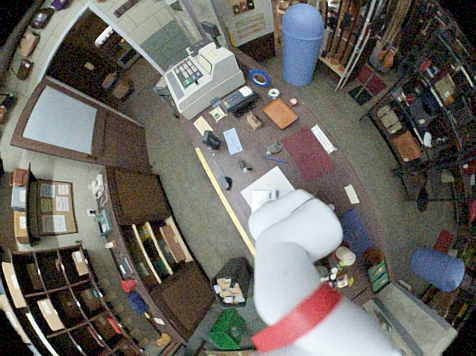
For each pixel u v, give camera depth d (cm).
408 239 89.1
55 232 46.2
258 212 31.6
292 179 59.2
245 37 122.5
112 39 180.7
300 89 152.9
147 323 71.8
